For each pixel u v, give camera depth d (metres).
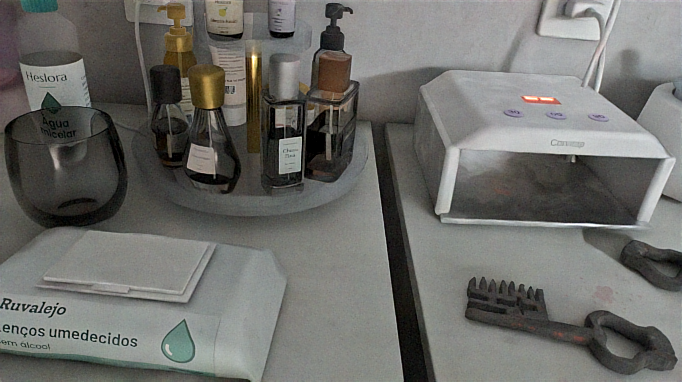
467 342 0.357
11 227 0.431
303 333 0.353
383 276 0.411
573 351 0.357
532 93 0.526
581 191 0.536
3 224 0.434
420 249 0.447
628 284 0.426
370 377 0.325
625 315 0.393
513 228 0.487
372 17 0.623
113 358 0.298
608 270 0.440
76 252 0.331
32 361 0.316
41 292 0.306
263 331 0.321
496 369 0.338
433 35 0.633
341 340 0.350
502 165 0.579
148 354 0.294
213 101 0.424
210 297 0.313
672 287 0.418
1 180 0.493
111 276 0.312
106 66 0.655
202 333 0.293
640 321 0.388
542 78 0.573
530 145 0.450
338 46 0.518
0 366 0.311
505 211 0.493
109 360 0.299
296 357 0.334
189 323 0.296
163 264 0.327
